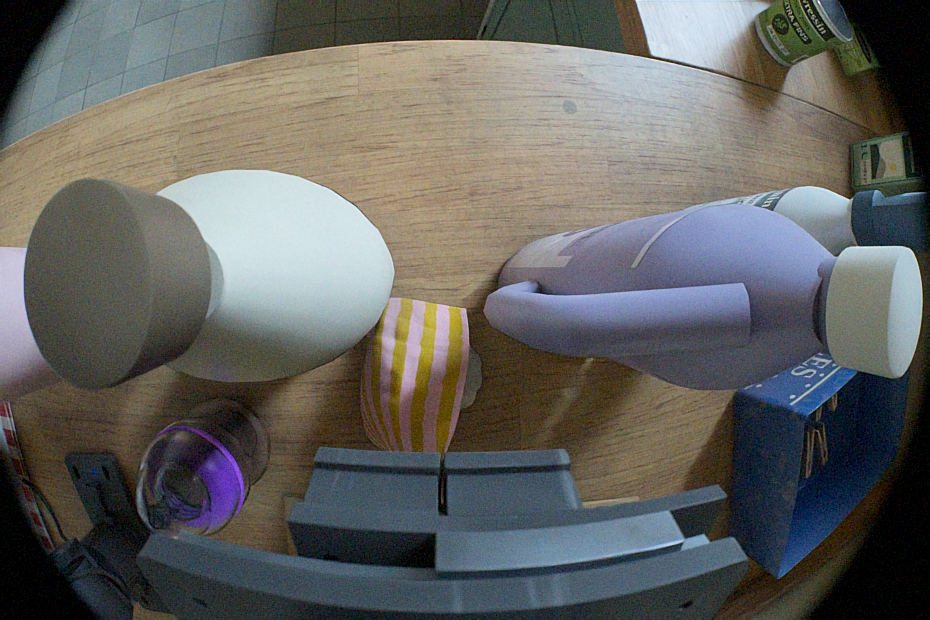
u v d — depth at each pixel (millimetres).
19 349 109
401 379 232
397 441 208
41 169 246
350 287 108
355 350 296
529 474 80
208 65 1083
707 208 129
